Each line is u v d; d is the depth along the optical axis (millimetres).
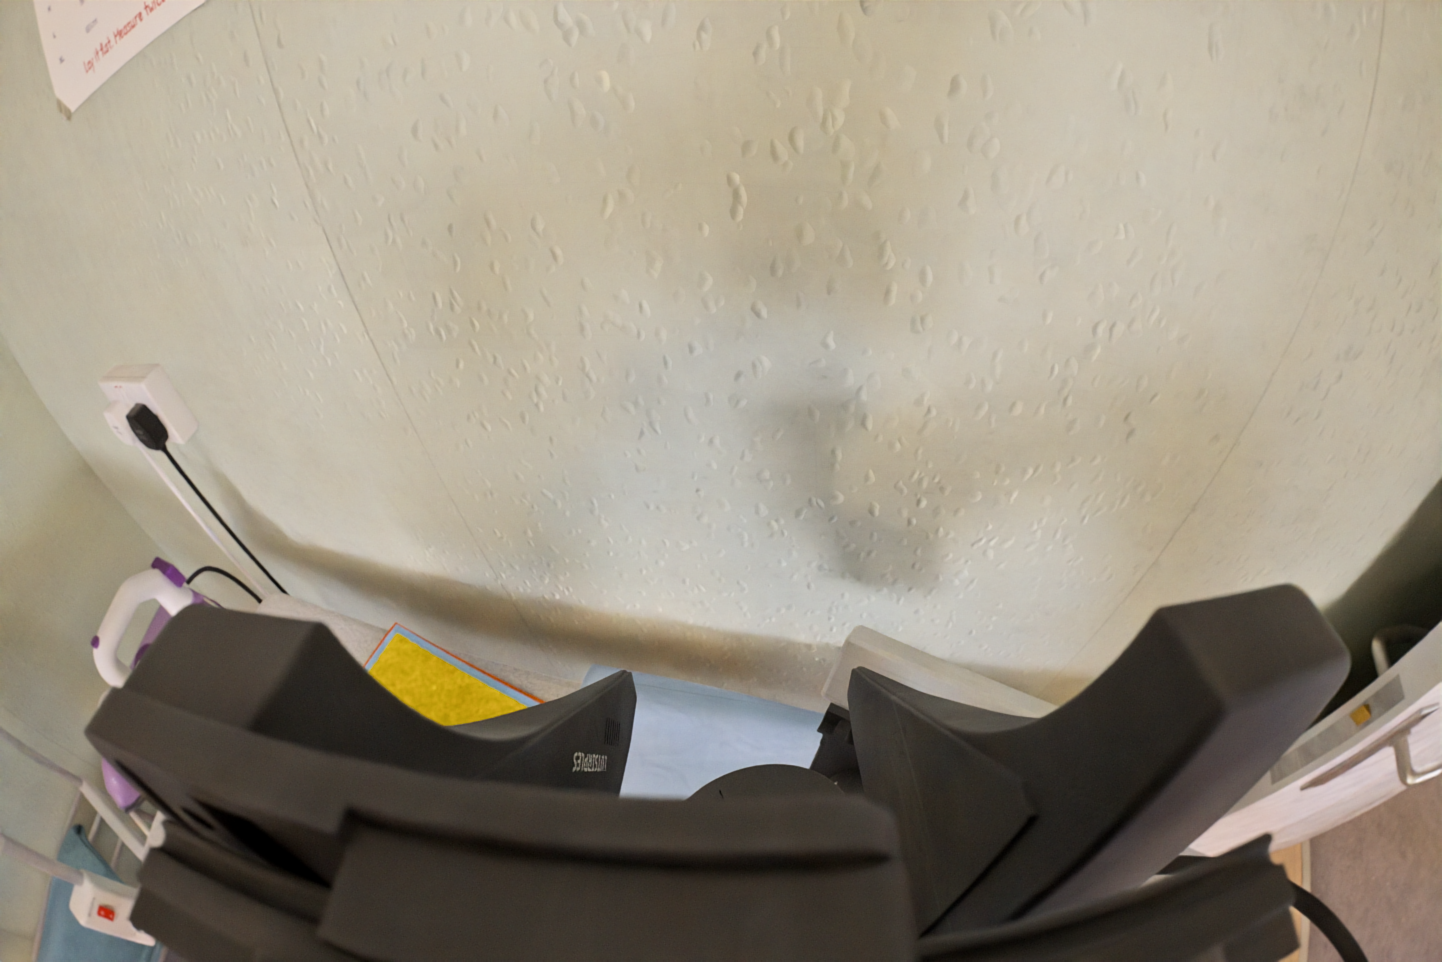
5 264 381
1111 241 201
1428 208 103
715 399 323
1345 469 224
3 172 267
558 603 554
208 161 258
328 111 231
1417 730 210
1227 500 275
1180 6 120
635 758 431
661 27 187
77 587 747
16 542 598
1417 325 143
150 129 240
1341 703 418
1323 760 261
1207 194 168
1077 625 402
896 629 456
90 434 654
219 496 621
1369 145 108
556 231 266
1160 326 219
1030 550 352
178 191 278
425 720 53
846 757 237
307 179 263
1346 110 106
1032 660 452
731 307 278
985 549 362
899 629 455
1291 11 93
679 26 186
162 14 176
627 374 324
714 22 182
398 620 731
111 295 376
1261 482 257
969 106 182
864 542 384
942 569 387
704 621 512
